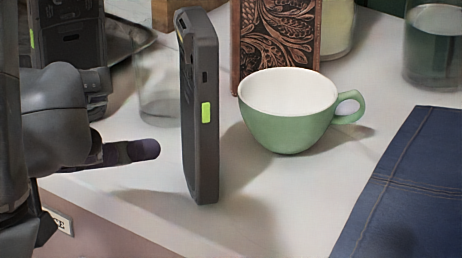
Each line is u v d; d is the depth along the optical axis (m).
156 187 1.050
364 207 1.015
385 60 1.271
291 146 1.079
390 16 1.371
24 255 0.618
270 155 1.099
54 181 1.083
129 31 1.313
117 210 1.040
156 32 1.330
